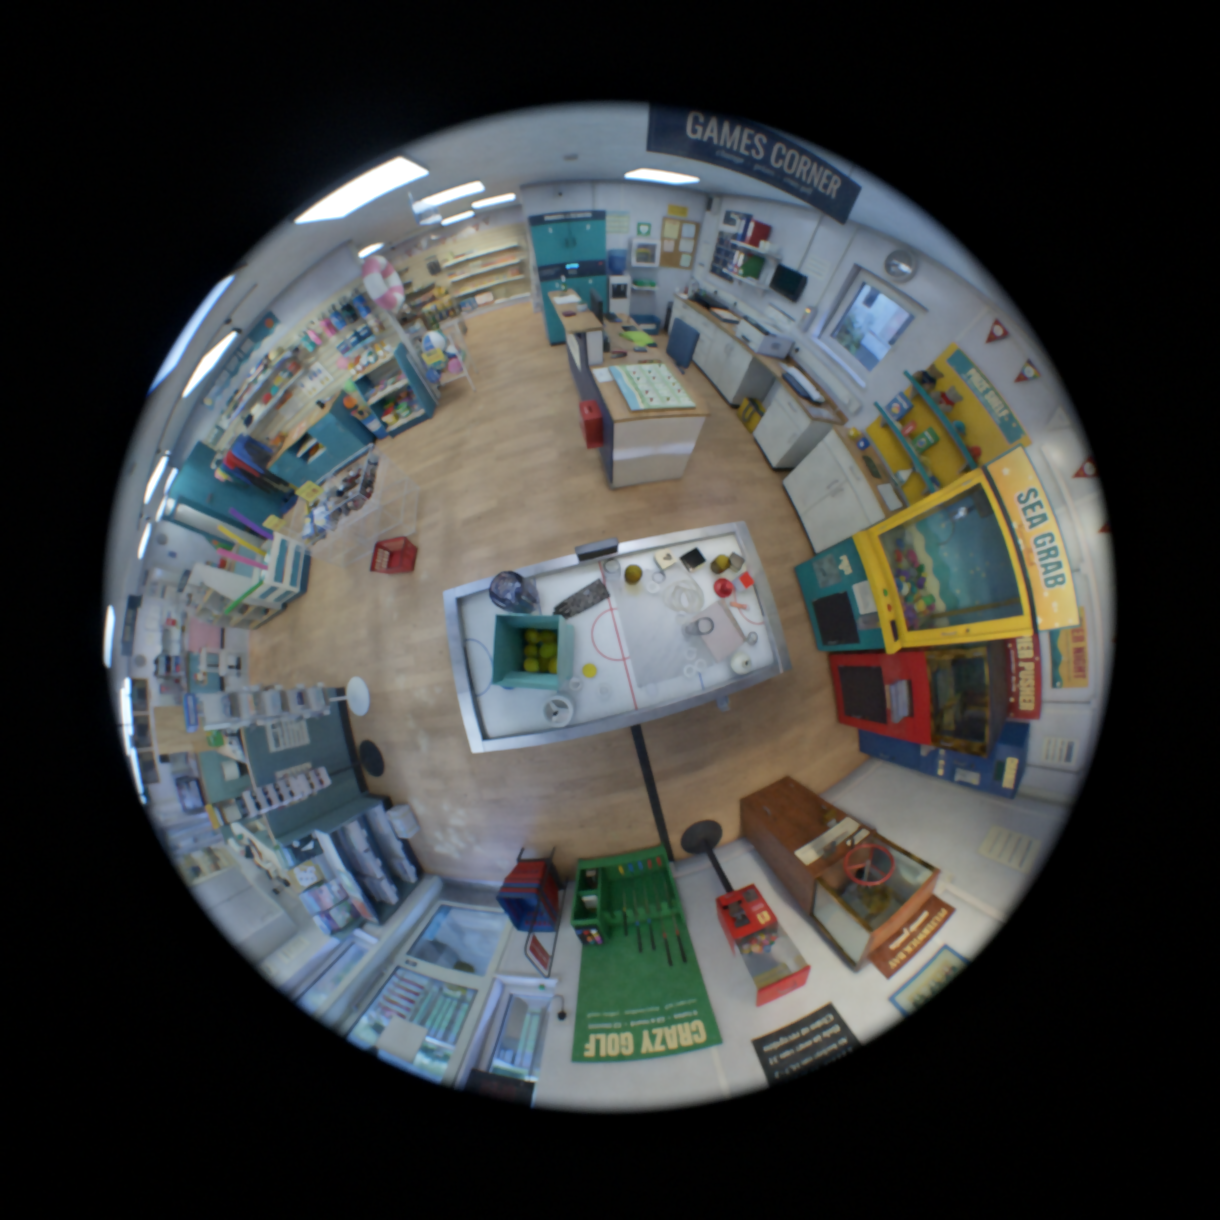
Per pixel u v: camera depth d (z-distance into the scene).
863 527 1.252
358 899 0.571
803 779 1.524
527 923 0.886
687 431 1.443
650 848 1.409
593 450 2.069
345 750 1.400
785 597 1.820
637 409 1.250
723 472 2.040
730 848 1.367
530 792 1.540
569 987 0.424
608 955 0.645
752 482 2.028
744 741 1.613
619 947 0.699
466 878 1.322
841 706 1.564
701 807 1.514
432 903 1.005
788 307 1.048
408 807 1.434
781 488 2.028
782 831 1.010
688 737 1.628
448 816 1.462
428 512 1.964
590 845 1.453
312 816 0.768
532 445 2.089
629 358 1.413
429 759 1.560
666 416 1.288
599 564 1.057
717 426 2.166
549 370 2.367
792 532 1.936
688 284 1.849
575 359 1.674
